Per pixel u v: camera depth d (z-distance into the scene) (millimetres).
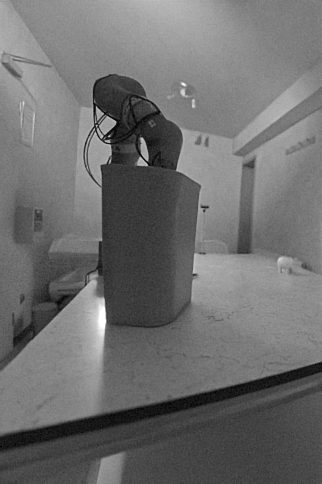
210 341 604
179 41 2058
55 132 2597
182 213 712
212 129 4212
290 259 1588
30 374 385
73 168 3280
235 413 459
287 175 3171
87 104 3313
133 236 612
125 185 600
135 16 1770
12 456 283
